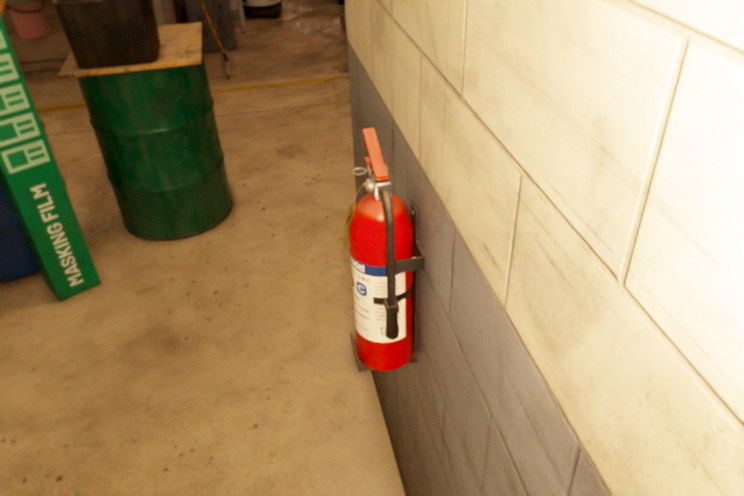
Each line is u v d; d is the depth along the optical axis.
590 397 0.580
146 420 2.183
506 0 0.635
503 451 0.866
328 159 3.752
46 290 2.807
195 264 2.928
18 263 2.811
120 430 2.152
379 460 2.016
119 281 2.842
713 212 0.380
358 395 2.241
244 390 2.280
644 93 0.431
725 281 0.379
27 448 2.104
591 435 0.589
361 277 1.200
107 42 2.524
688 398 0.432
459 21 0.785
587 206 0.532
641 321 0.476
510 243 0.724
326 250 2.982
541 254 0.642
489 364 0.871
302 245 3.023
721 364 0.393
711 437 0.414
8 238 2.728
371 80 1.446
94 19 2.462
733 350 0.381
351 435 2.100
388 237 1.097
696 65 0.376
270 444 2.082
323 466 2.005
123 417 2.198
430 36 0.921
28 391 2.314
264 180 3.568
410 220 1.174
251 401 2.236
